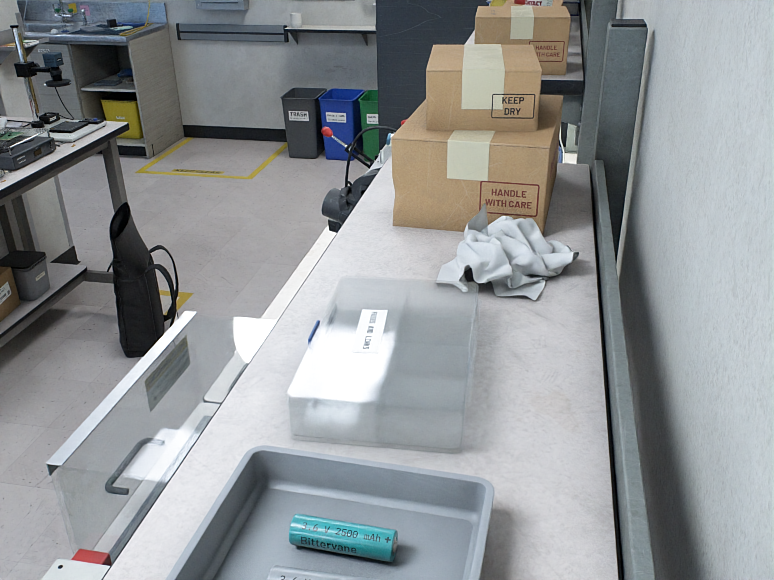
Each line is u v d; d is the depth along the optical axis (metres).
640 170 1.029
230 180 5.397
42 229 3.905
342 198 1.542
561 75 1.666
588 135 1.676
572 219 0.939
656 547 0.689
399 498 0.501
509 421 0.584
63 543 2.387
